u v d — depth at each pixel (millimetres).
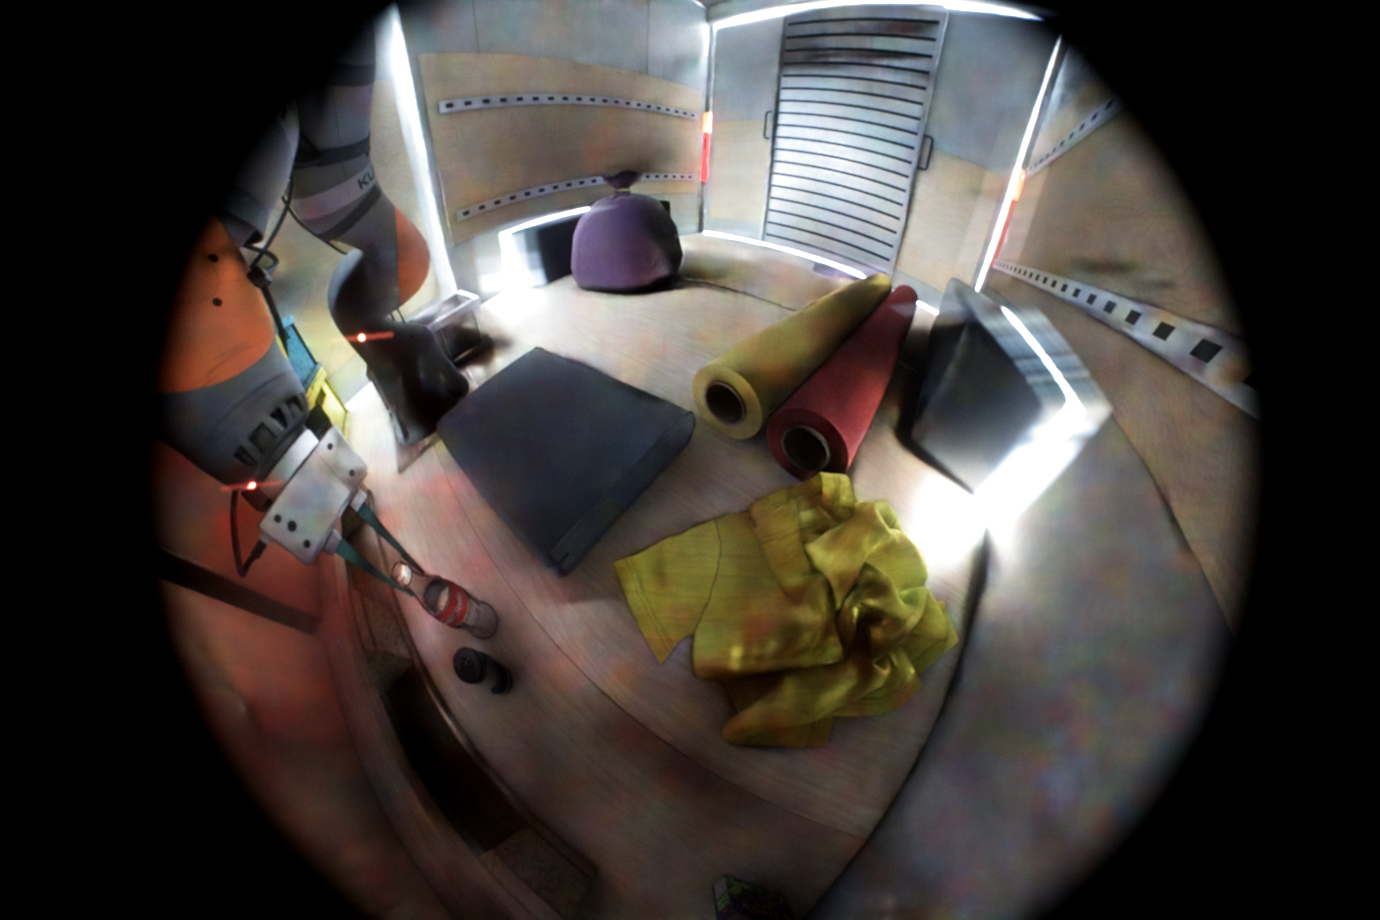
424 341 412
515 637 307
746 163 1233
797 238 1454
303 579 127
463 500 421
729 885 113
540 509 336
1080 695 73
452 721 203
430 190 490
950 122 423
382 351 326
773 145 1029
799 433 479
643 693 287
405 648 229
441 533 379
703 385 484
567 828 157
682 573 376
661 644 321
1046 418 274
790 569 358
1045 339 339
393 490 415
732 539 407
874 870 99
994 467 400
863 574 335
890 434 559
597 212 726
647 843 159
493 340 761
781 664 270
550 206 953
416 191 445
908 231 1023
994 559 354
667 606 347
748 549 399
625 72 552
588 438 405
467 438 399
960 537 416
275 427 57
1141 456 85
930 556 397
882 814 165
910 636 319
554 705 263
